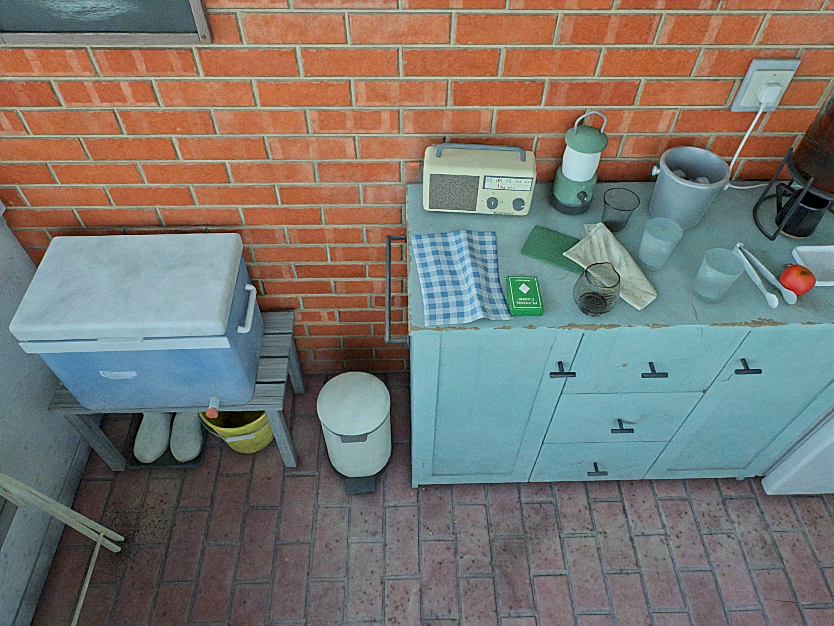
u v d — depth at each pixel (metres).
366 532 1.782
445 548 1.756
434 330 1.190
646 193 1.465
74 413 1.588
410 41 1.205
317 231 1.599
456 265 1.296
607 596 1.680
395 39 1.200
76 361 1.403
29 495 1.393
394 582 1.694
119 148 1.379
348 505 1.836
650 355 1.303
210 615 1.633
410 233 1.361
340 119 1.337
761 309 1.233
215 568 1.711
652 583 1.703
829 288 1.274
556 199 1.396
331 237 1.617
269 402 1.601
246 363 1.538
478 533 1.786
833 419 1.538
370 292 1.798
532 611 1.652
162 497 1.841
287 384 2.107
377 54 1.224
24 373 1.610
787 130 1.396
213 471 1.896
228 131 1.353
